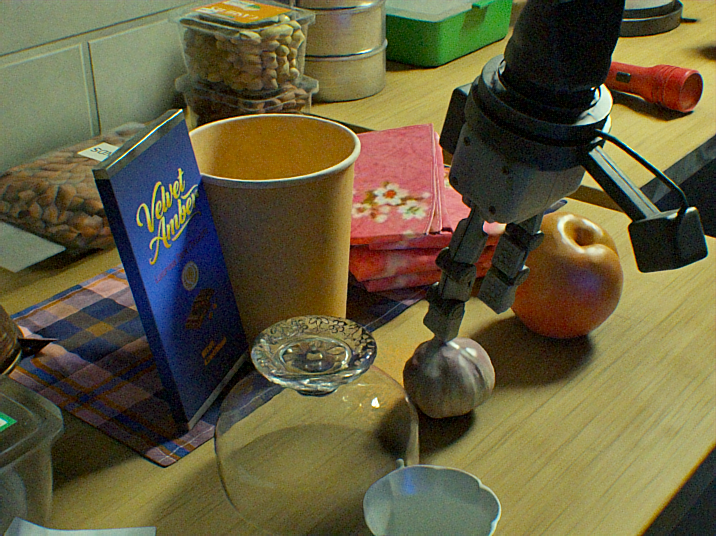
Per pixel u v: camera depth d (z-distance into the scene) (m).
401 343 0.713
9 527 0.534
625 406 0.644
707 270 0.796
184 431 0.628
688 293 0.765
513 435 0.621
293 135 0.722
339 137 0.700
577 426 0.627
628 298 0.761
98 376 0.683
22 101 0.994
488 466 0.596
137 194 0.572
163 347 0.599
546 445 0.612
